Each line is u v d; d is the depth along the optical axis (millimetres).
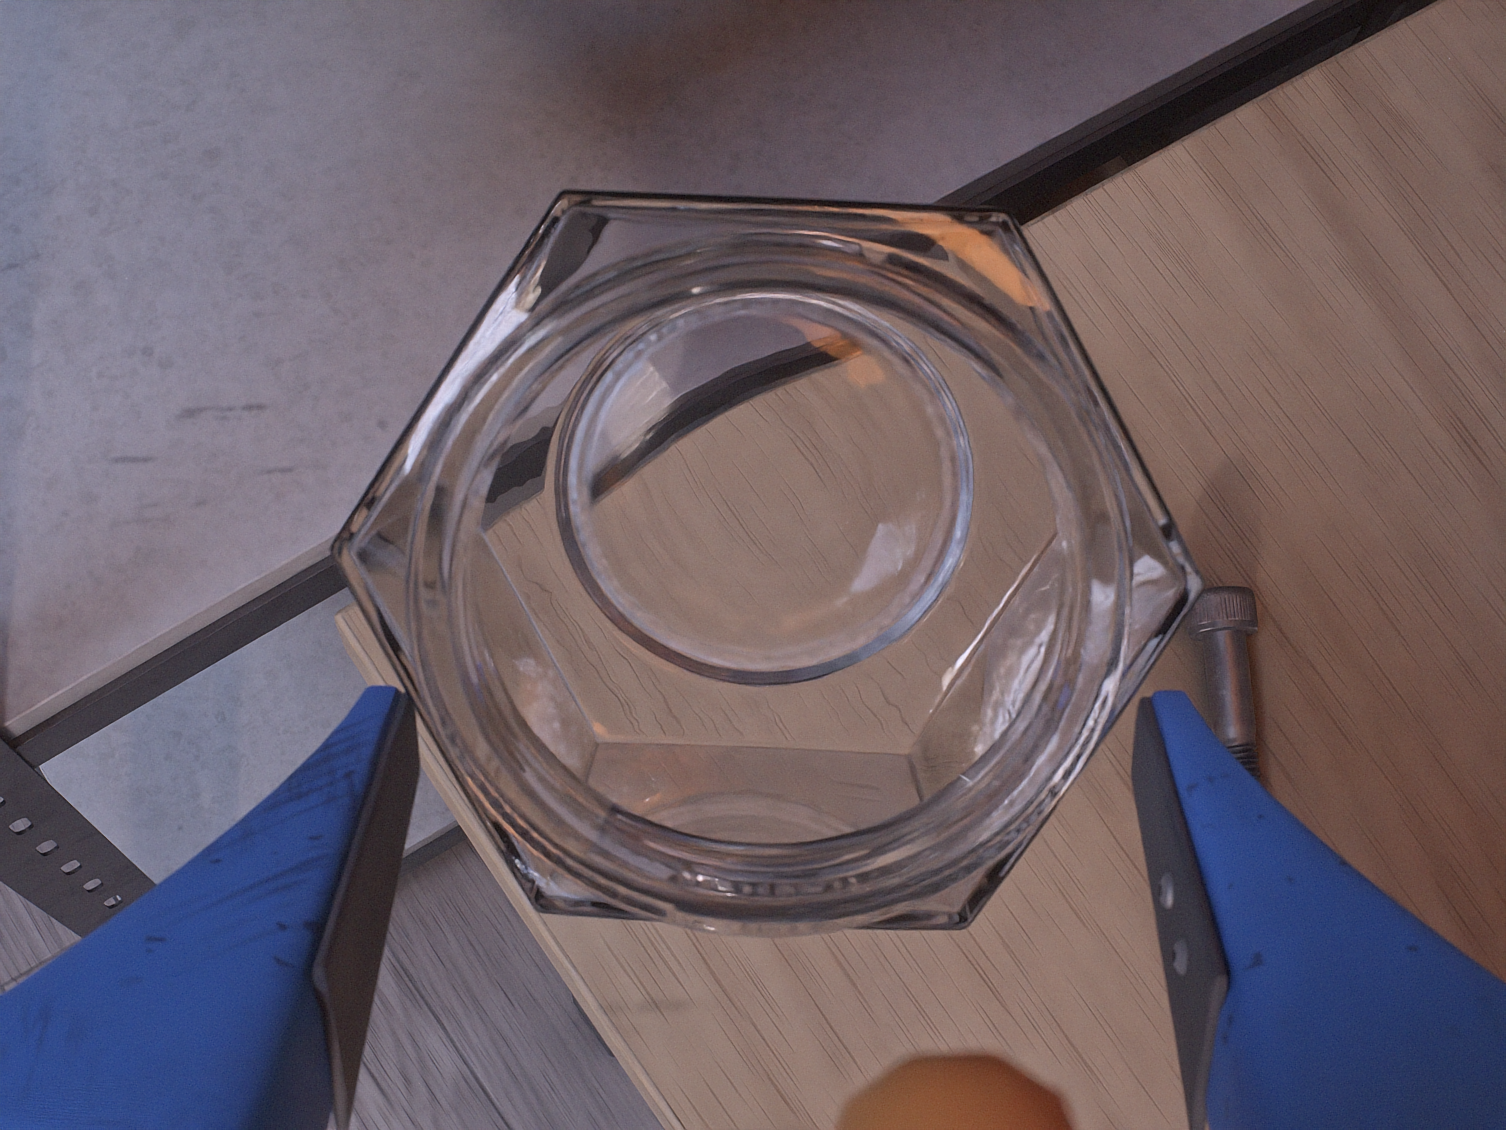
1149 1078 513
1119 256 572
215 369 709
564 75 746
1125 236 573
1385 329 571
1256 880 190
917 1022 513
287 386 709
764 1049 509
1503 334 574
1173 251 573
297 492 699
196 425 703
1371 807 535
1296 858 193
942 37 761
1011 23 764
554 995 1250
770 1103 506
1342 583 551
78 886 852
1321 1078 165
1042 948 520
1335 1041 169
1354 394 565
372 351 714
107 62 737
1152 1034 516
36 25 740
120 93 734
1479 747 541
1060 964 519
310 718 1173
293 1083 173
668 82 748
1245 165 582
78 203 722
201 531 693
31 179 723
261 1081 168
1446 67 596
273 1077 169
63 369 705
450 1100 1229
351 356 713
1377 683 544
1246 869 192
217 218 723
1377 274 576
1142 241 573
